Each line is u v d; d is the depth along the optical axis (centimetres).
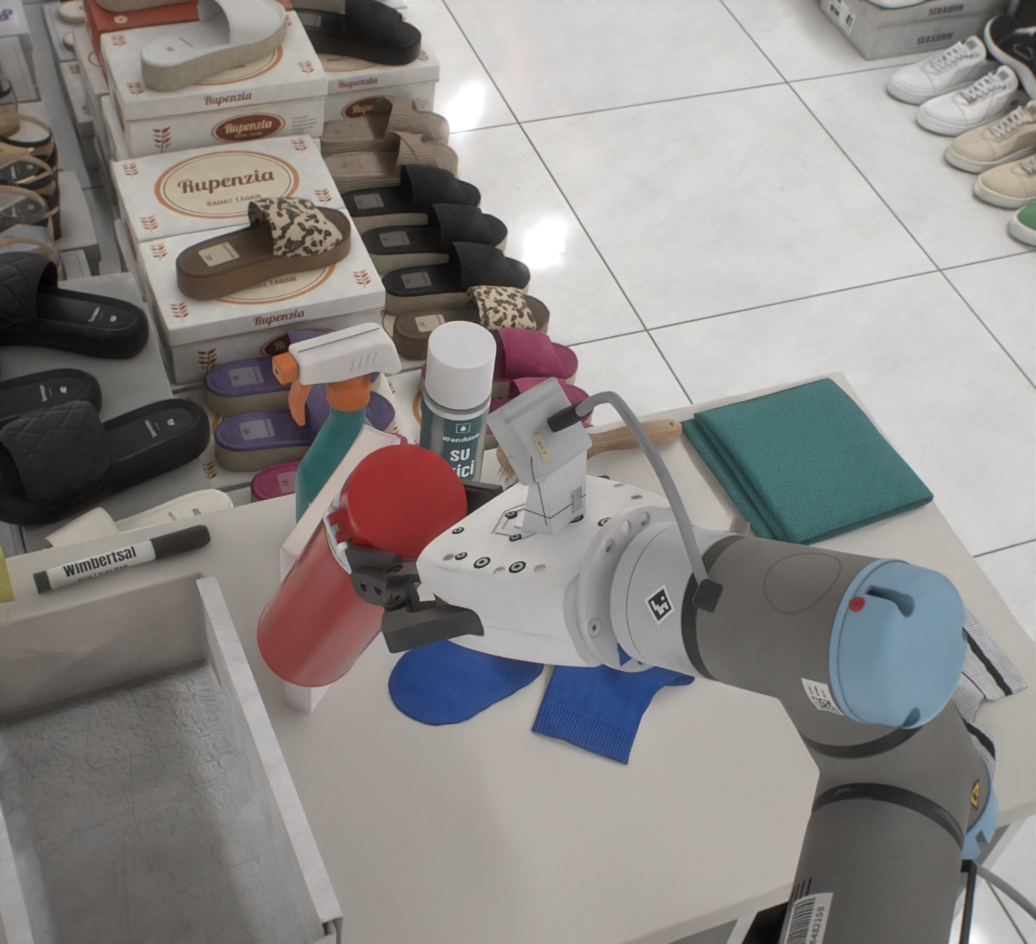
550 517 68.2
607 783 113.8
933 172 298.2
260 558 124.0
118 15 232.7
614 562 66.4
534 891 107.4
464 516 78.9
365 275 212.2
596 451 132.2
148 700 113.7
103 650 110.9
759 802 114.1
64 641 108.3
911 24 318.4
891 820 59.6
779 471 134.6
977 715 121.4
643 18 323.4
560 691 118.4
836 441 138.2
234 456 198.3
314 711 115.1
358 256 214.6
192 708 113.7
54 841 105.6
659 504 69.6
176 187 221.0
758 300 267.6
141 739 111.5
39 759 109.6
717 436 136.6
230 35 222.8
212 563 123.2
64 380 186.4
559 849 109.8
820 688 57.7
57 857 104.8
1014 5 319.4
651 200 282.9
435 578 70.2
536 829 110.6
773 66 316.9
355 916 104.8
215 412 206.5
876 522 133.8
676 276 269.5
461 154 285.9
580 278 266.4
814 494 133.1
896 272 276.8
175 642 113.7
